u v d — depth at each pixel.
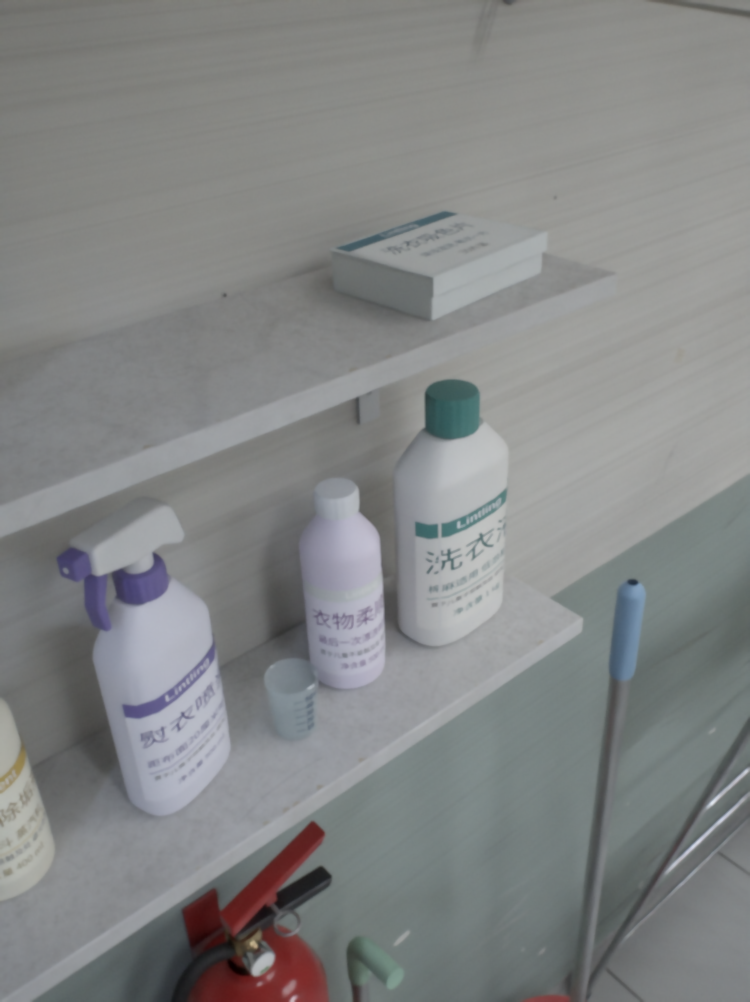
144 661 0.651
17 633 0.720
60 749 0.791
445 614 0.860
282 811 0.729
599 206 0.970
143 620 0.651
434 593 0.845
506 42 0.805
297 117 0.703
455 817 1.276
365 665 0.827
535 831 1.457
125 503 0.738
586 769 1.490
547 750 1.376
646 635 1.440
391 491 0.934
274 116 0.690
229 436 0.549
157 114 0.633
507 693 1.236
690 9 0.942
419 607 0.858
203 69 0.642
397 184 0.788
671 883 1.983
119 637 0.649
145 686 0.658
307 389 0.575
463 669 0.856
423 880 1.287
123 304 0.671
